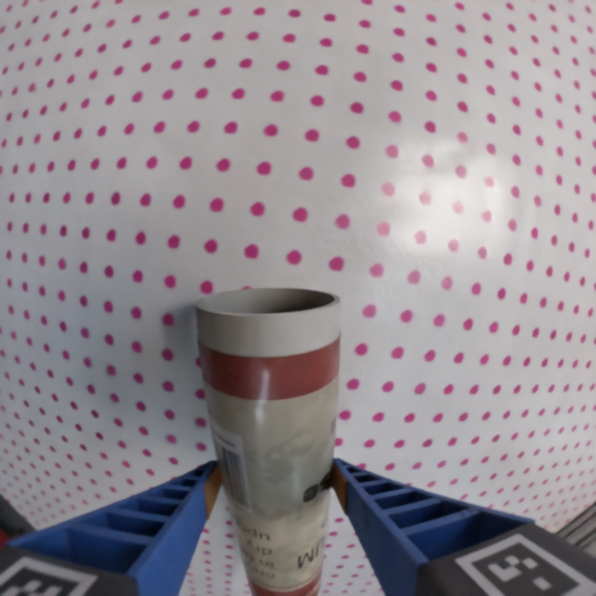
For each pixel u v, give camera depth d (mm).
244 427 79
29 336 133
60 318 130
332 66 108
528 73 102
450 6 97
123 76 108
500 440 139
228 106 112
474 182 115
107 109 111
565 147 109
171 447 141
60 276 126
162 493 73
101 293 127
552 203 115
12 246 123
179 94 110
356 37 104
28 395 140
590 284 121
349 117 112
